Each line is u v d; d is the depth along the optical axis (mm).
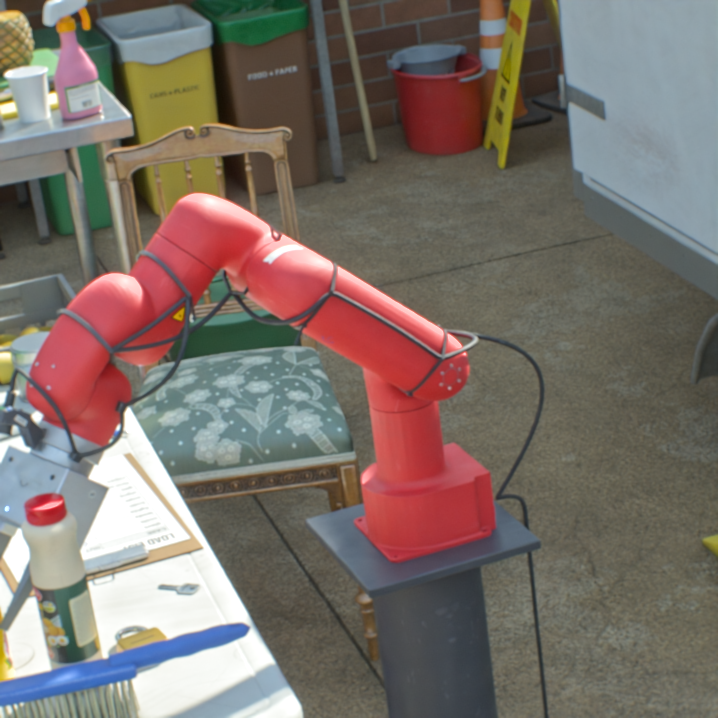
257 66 6148
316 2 6114
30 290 4474
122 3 6467
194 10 6357
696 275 3948
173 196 6221
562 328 4956
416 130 6495
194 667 2162
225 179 6525
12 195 6569
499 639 3603
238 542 4089
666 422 4371
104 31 6197
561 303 5115
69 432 2135
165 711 2086
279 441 3413
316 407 3481
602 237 5545
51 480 2142
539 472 4218
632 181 4084
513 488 4163
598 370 4684
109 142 3794
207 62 6101
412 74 6504
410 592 2406
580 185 4438
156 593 2330
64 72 3757
